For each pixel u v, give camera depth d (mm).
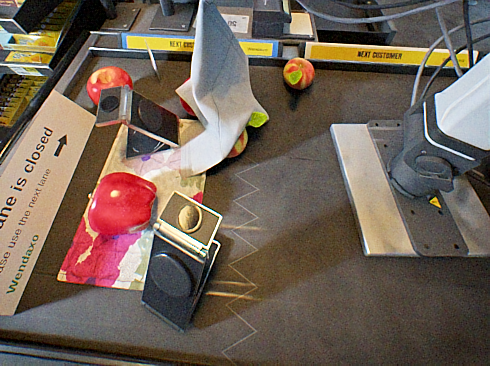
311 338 317
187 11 760
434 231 367
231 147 420
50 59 710
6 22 568
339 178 444
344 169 438
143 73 609
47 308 338
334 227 395
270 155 473
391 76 596
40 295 346
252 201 421
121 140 491
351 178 427
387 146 453
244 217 406
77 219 406
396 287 348
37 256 374
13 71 701
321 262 367
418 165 332
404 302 338
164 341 316
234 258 371
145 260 367
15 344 300
